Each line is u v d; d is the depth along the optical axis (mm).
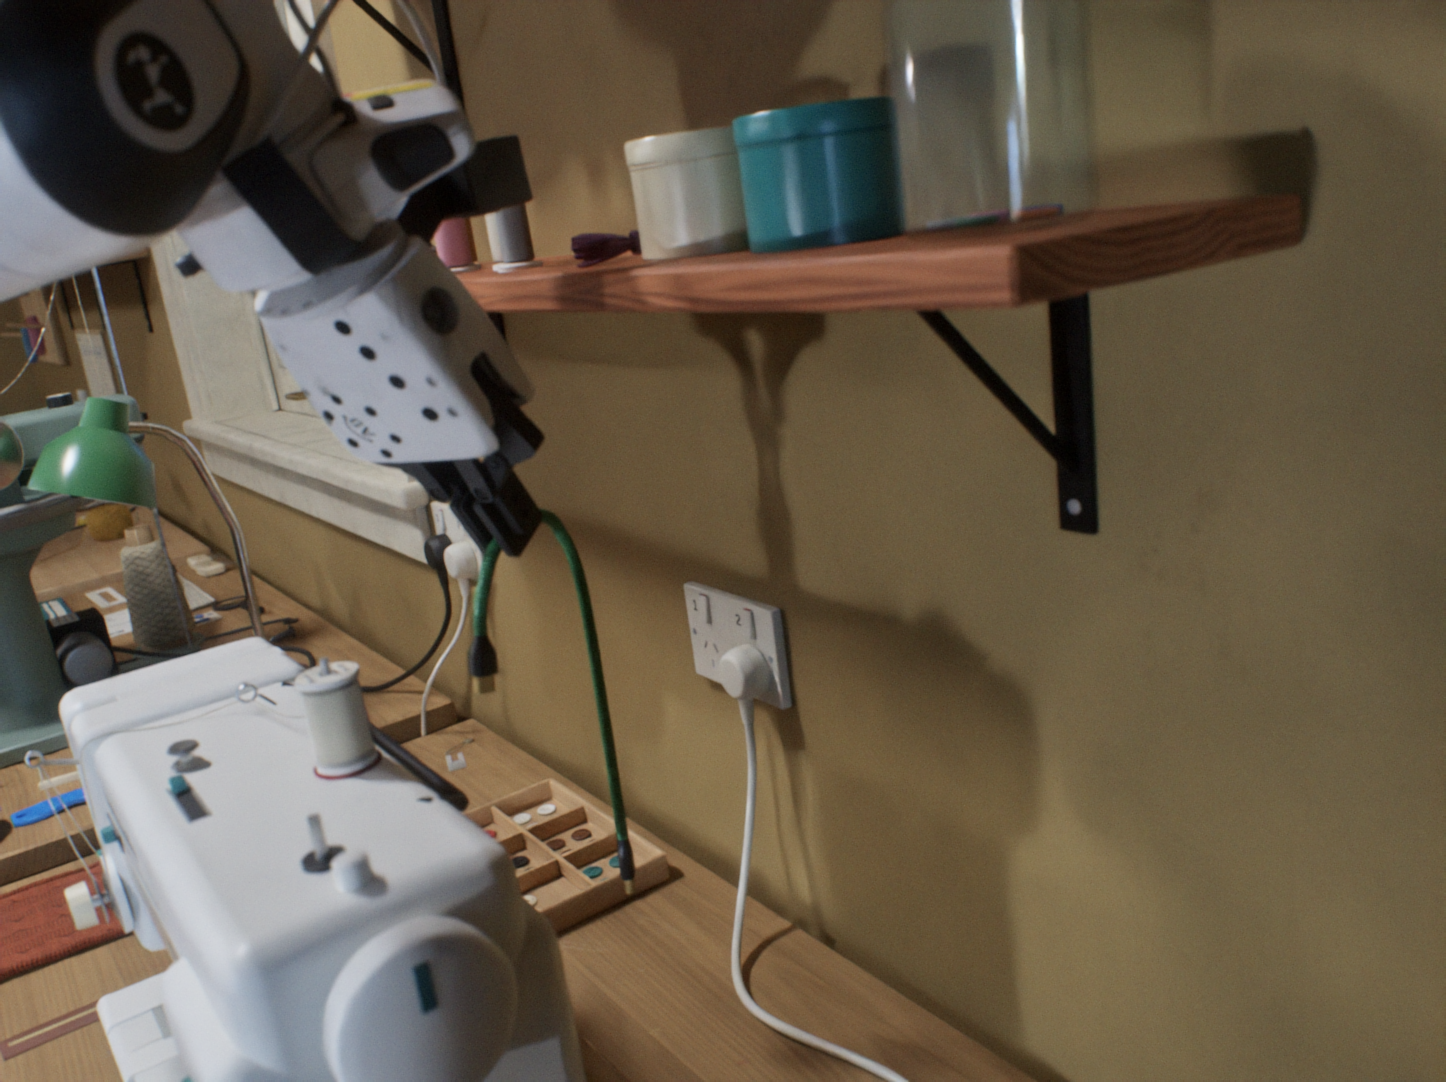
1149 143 541
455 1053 469
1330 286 492
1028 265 406
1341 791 548
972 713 737
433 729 1448
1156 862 649
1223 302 533
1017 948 761
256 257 506
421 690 1498
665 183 633
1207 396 551
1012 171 607
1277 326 515
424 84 547
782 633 879
